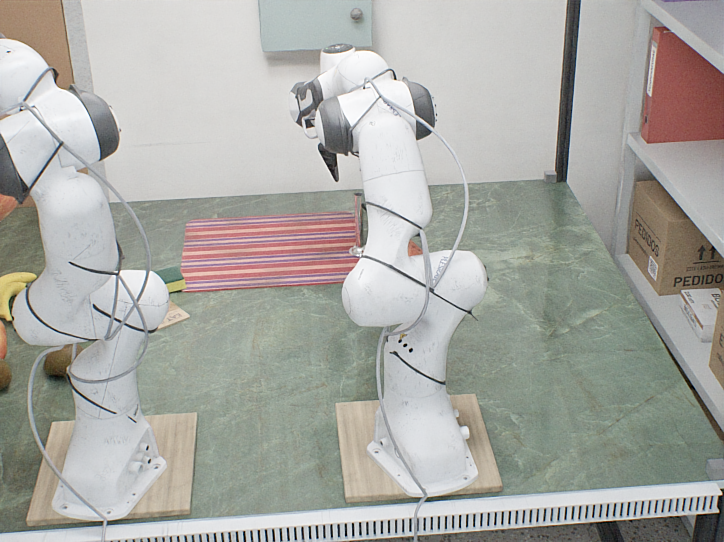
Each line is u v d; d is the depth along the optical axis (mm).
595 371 2258
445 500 1922
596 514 1928
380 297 1811
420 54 3085
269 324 2440
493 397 2186
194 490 1958
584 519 1932
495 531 3030
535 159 3287
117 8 2925
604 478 1966
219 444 2071
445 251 1883
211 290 2573
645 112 3054
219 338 2394
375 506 1914
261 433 2098
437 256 1865
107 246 1682
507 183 3065
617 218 3273
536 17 3073
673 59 2944
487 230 2818
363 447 2032
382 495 1919
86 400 1876
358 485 1939
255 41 3012
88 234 1633
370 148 1853
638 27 2985
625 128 3145
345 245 2752
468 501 1923
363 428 2082
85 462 1883
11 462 2036
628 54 3159
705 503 1941
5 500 1944
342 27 2927
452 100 3164
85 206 1606
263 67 3050
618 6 3085
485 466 1978
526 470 1989
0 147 1568
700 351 2862
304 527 1883
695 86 2988
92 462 1881
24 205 3166
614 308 2473
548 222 2851
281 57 3043
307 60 3055
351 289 1823
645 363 2280
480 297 1879
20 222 2908
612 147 3297
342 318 2457
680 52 2936
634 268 3252
